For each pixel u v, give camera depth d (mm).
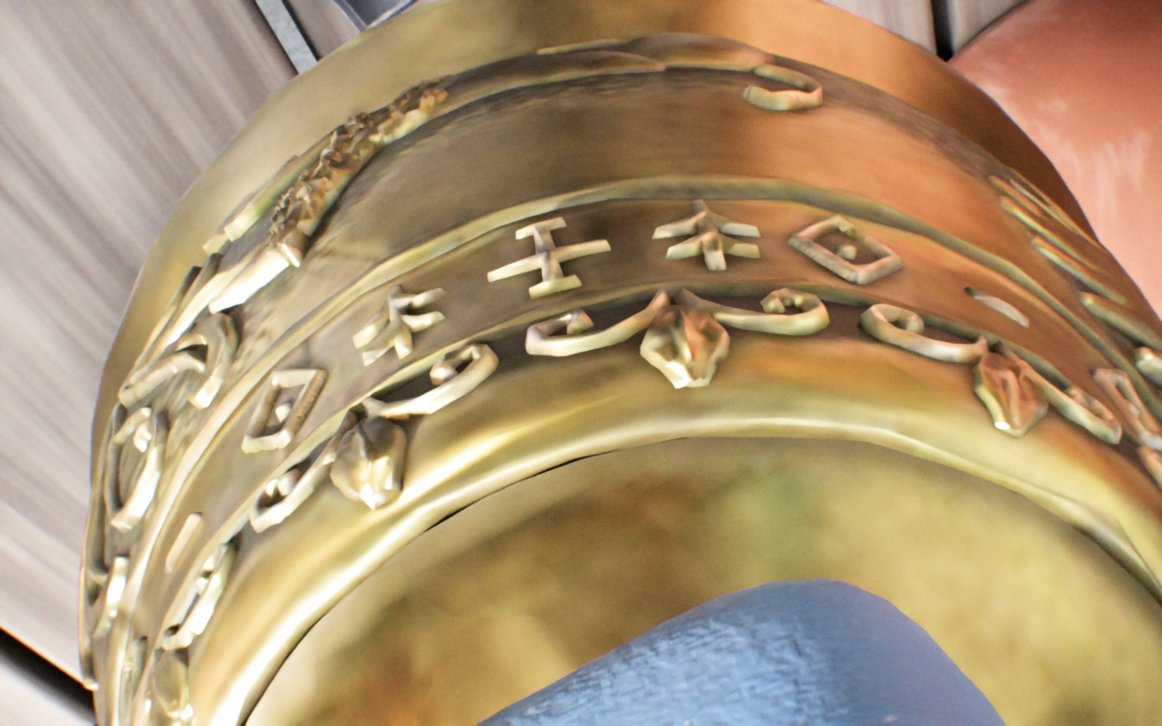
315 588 95
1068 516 96
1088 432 99
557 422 94
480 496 94
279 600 96
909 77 157
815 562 93
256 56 332
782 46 153
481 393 97
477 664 93
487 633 93
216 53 326
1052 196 160
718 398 94
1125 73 424
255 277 124
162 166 340
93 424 163
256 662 96
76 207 337
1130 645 97
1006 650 93
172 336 130
